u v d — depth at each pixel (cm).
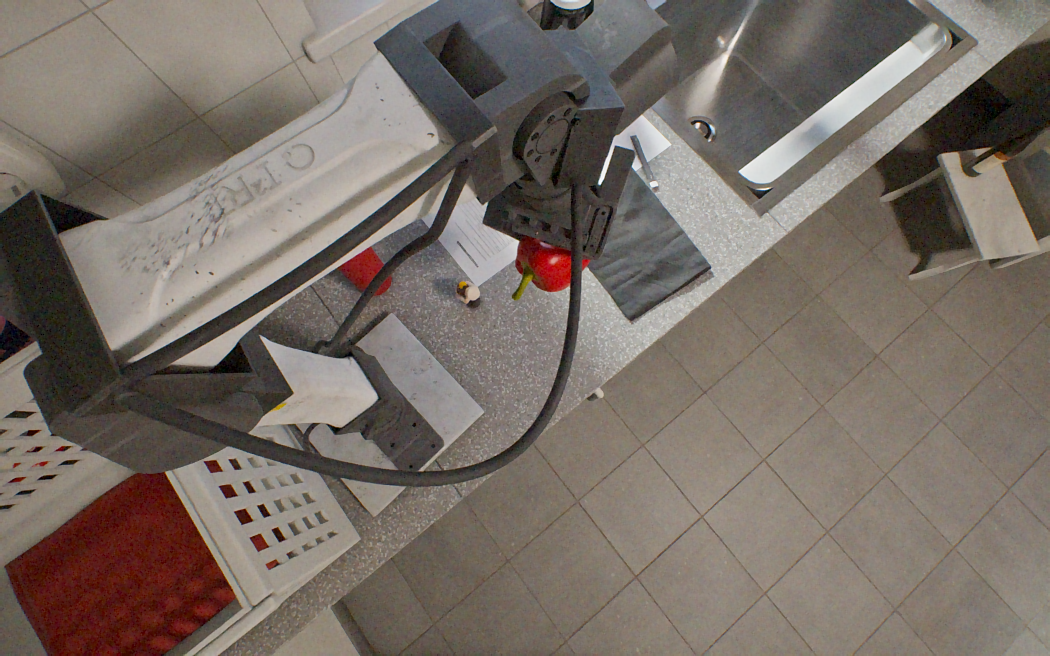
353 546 59.1
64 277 16.0
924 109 76.1
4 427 43.7
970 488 148.6
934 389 156.3
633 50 23.7
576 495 147.0
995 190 146.9
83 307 15.6
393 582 140.4
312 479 58.3
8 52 42.3
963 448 151.7
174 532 58.3
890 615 139.6
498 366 65.0
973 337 160.9
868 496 147.7
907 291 164.9
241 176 17.9
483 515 145.3
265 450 16.6
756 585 141.1
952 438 152.4
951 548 144.2
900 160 177.9
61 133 50.1
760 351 159.0
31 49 43.2
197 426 15.9
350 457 60.2
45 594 56.3
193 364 19.9
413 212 21.9
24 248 16.6
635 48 23.6
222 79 56.5
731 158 106.4
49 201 18.0
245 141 65.3
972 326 161.9
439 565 141.7
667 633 137.7
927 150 179.1
